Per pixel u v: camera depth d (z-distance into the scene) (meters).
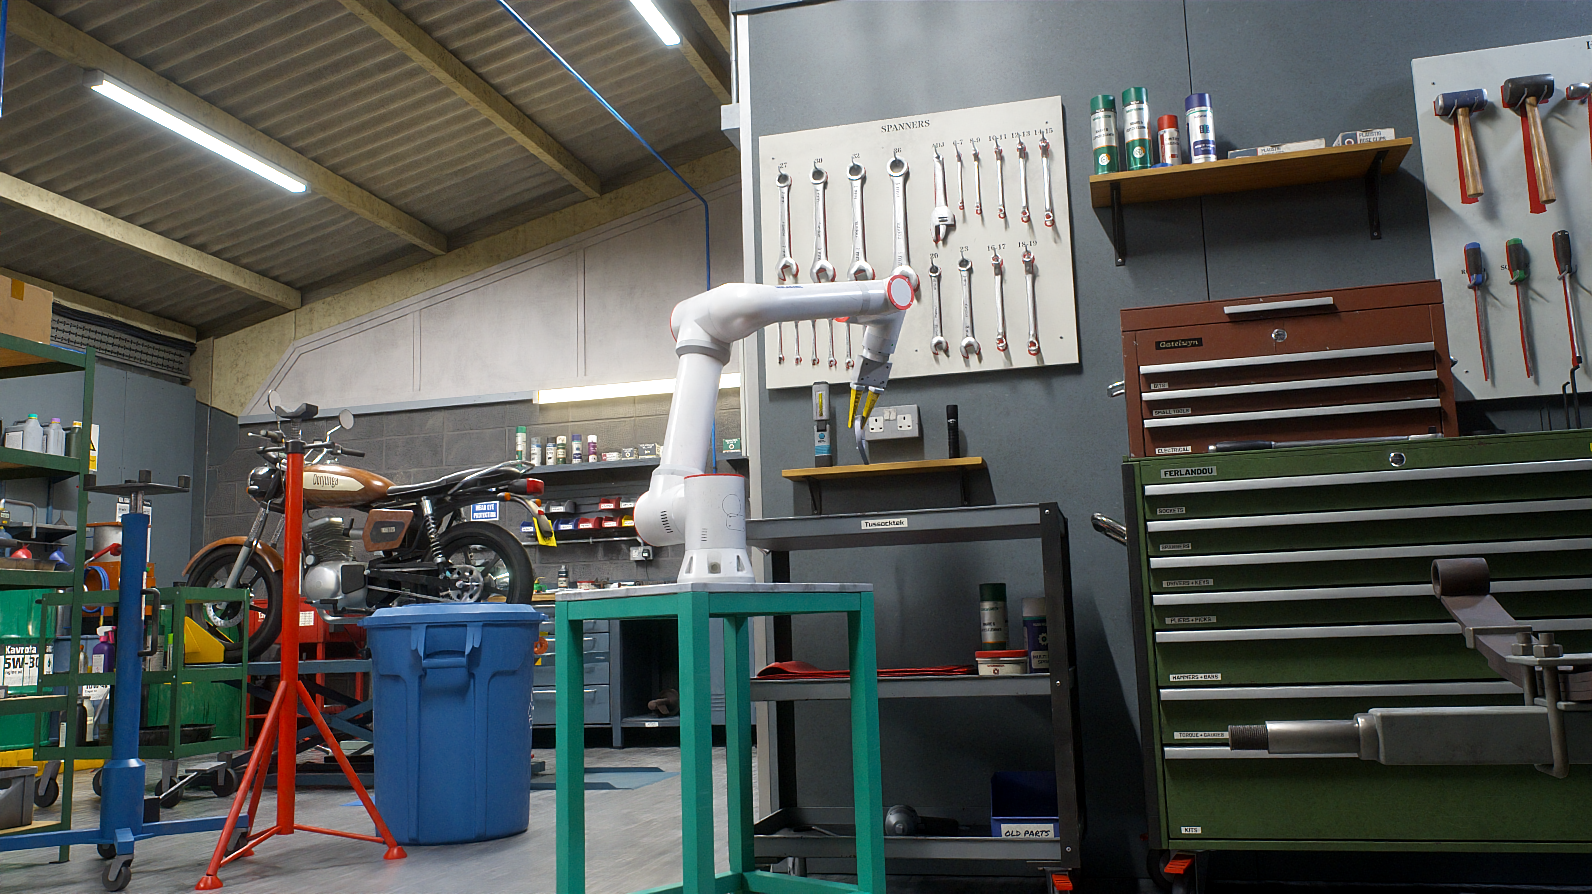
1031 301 3.199
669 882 3.150
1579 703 0.889
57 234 7.323
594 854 3.600
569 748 2.258
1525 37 3.030
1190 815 2.487
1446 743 0.928
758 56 3.543
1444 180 3.004
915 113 3.400
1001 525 2.609
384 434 8.508
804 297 2.553
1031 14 3.355
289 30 6.036
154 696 7.769
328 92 6.631
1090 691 3.079
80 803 5.299
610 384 8.066
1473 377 2.928
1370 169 3.018
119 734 3.583
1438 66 3.043
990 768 3.114
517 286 8.406
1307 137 3.128
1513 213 2.955
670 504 2.397
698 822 2.006
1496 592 2.403
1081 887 2.922
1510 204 2.959
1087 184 3.253
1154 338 2.758
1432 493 2.455
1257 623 2.504
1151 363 2.752
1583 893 2.685
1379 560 2.463
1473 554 2.422
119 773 3.549
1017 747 3.105
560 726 2.276
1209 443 2.700
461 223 8.524
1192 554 2.655
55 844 3.475
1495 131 2.990
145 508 8.394
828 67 3.484
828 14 3.506
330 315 8.739
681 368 2.547
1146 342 2.761
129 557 3.660
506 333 8.378
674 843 3.744
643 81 7.339
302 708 5.654
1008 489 3.197
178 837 4.216
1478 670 2.392
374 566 5.832
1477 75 3.017
